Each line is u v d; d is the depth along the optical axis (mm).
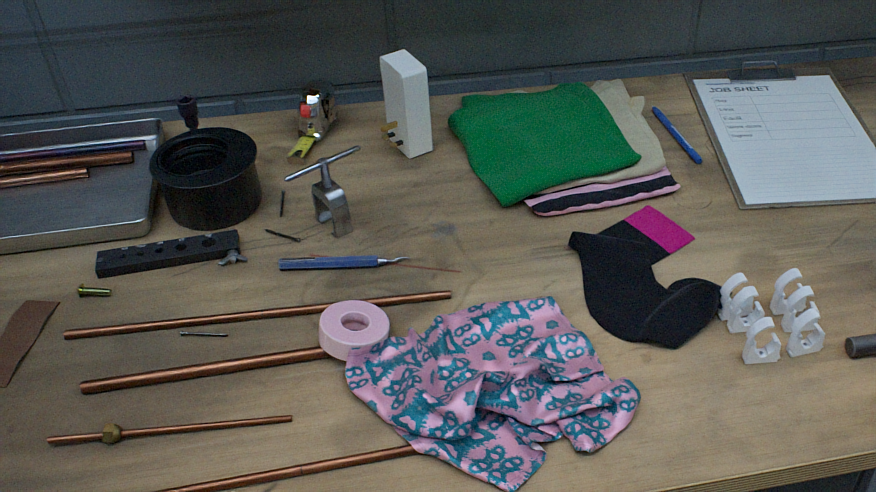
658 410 881
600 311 976
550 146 1154
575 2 1296
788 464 837
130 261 999
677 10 1340
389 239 1060
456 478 816
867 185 1158
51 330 936
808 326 963
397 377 884
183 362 909
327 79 1291
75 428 844
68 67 1194
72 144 1173
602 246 1032
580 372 901
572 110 1222
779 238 1081
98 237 1031
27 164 1121
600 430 854
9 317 948
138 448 829
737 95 1312
